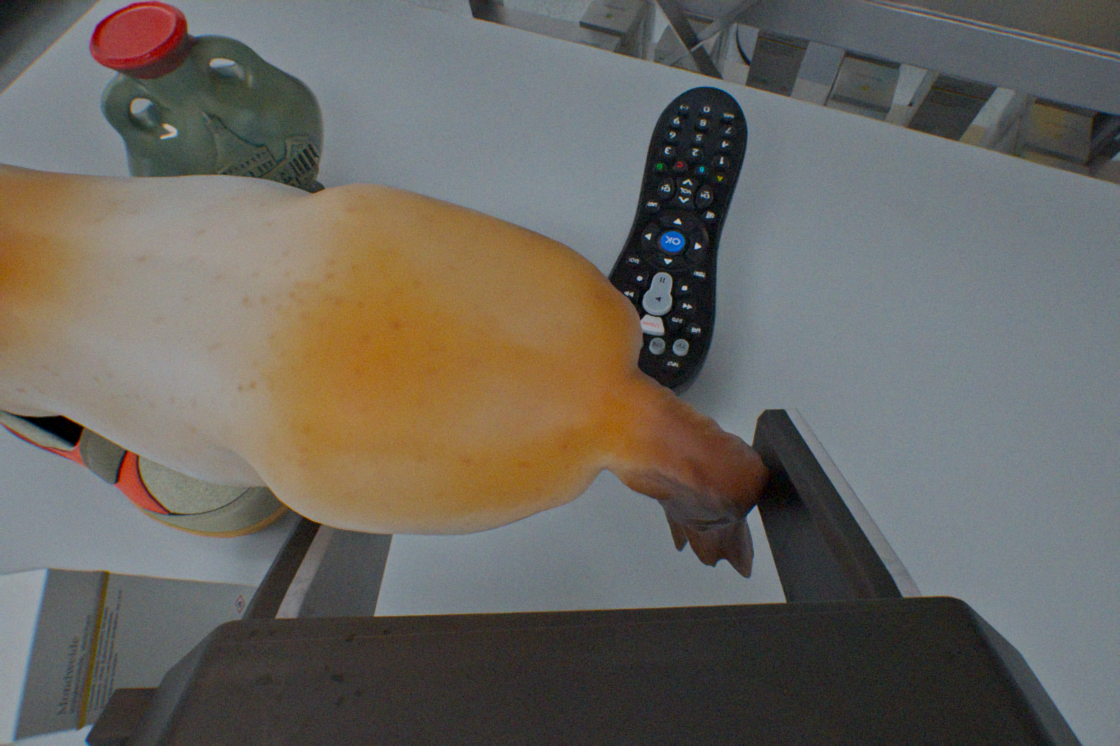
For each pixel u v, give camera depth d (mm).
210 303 75
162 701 69
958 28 313
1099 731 230
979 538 261
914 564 258
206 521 259
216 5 429
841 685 64
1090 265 314
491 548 269
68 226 78
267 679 65
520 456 81
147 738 64
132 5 245
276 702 63
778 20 348
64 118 390
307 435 72
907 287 313
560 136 364
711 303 289
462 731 61
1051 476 270
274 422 72
